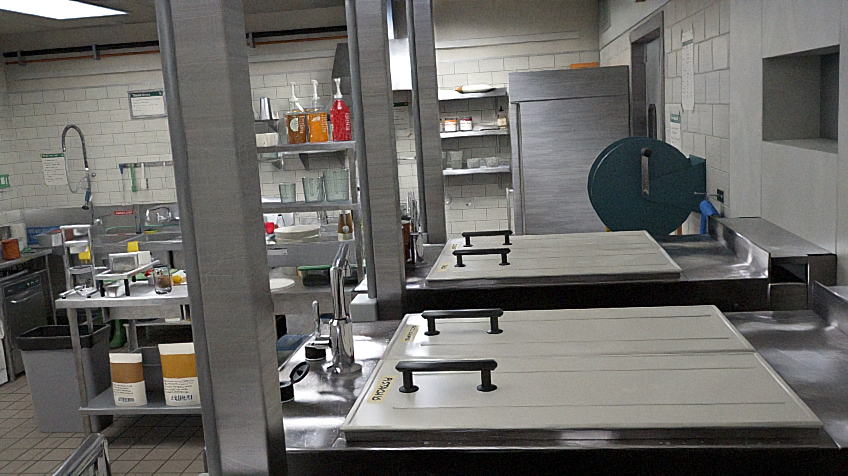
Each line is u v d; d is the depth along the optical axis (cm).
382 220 147.8
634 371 102.2
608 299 159.7
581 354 110.6
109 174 699.3
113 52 680.6
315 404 102.6
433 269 174.1
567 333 120.6
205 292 71.3
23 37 688.7
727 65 230.5
